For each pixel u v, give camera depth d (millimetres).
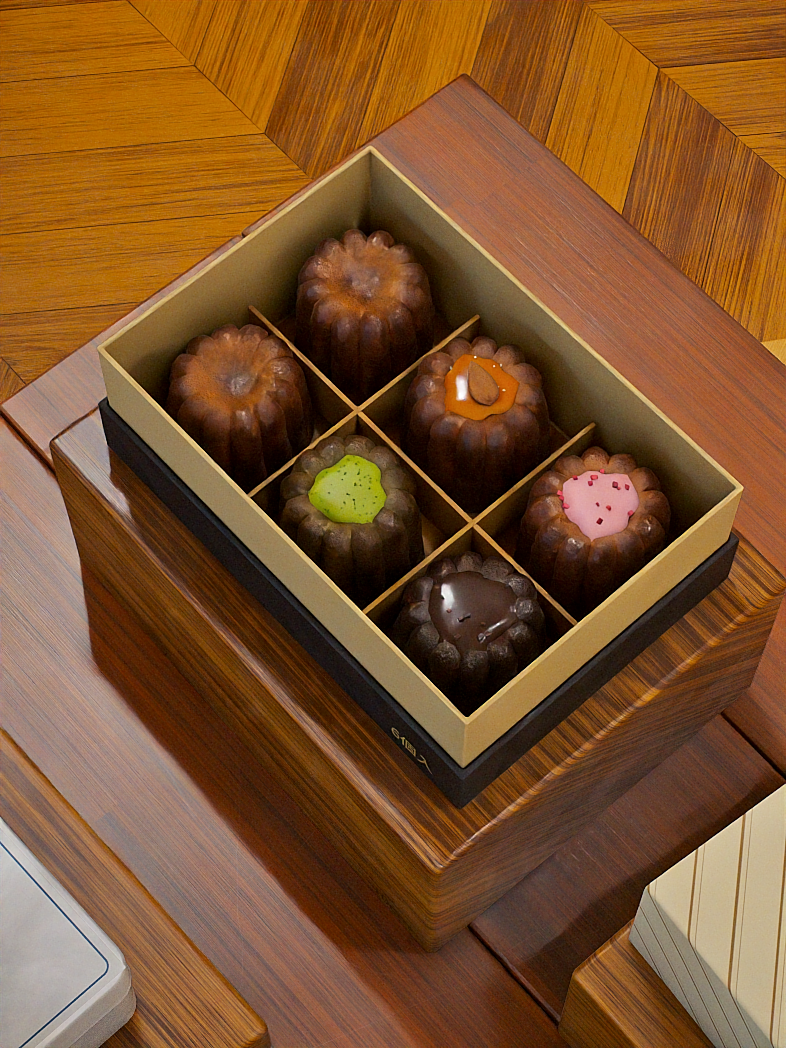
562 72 1995
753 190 1942
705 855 745
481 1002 867
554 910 882
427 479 813
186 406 802
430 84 1989
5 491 960
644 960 792
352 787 802
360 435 836
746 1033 737
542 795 807
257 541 790
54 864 848
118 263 1907
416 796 797
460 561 776
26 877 791
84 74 1992
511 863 851
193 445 778
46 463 969
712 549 800
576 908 883
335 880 887
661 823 898
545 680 765
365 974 871
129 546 852
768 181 1946
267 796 902
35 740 912
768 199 1938
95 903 842
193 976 830
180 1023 822
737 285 1900
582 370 809
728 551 806
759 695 922
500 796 797
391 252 830
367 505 784
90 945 781
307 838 895
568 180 1030
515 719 773
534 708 779
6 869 793
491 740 770
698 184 1944
